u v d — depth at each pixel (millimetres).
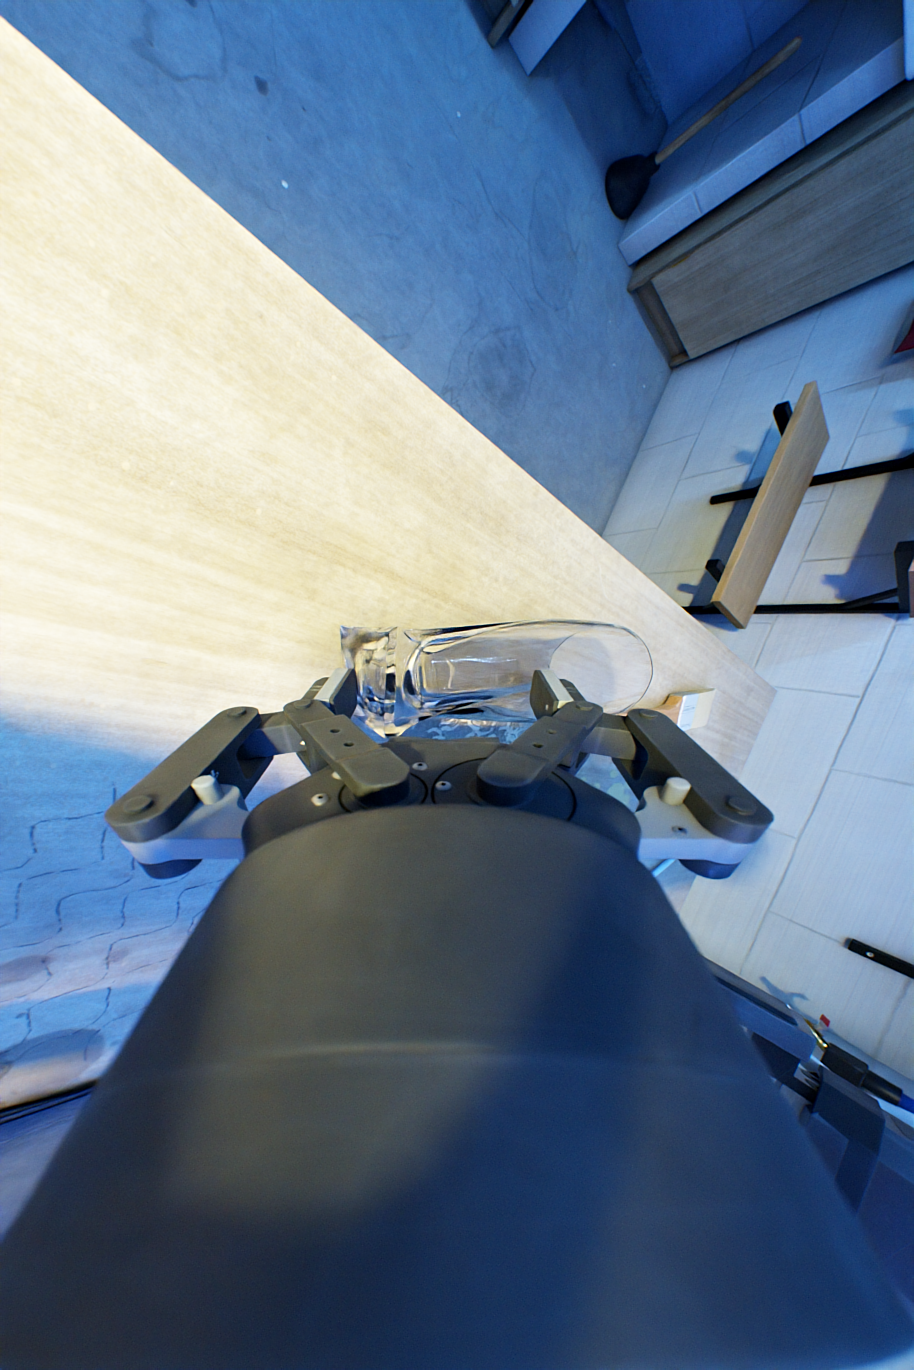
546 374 1250
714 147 1101
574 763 123
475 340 1085
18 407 116
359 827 53
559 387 1292
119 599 141
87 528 131
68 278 115
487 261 1048
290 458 160
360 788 85
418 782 97
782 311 1290
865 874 856
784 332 1325
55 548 128
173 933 182
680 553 1356
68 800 147
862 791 895
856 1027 805
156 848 87
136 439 132
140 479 136
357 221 860
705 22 1081
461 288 1027
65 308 117
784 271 1187
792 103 961
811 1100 142
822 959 864
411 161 889
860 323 1173
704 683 462
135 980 178
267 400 150
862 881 856
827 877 894
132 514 137
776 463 936
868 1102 142
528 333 1174
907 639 915
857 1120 132
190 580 151
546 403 1279
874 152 930
